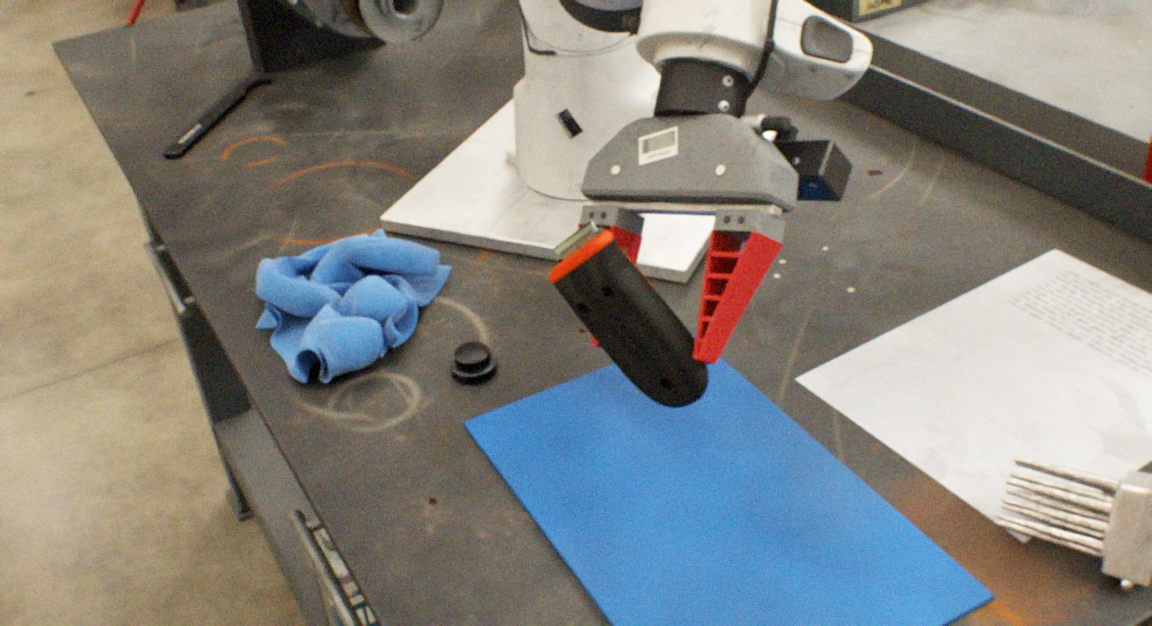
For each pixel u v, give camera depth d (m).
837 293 0.952
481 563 0.727
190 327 1.817
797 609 0.672
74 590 1.921
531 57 1.050
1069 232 1.005
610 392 0.856
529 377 0.886
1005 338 0.883
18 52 4.189
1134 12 1.606
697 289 0.972
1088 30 1.564
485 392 0.874
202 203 1.172
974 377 0.846
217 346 1.857
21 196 3.189
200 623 1.840
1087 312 0.904
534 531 0.747
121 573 1.946
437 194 1.117
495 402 0.863
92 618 1.866
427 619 0.691
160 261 1.229
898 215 1.051
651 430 0.817
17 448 2.251
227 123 1.338
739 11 0.621
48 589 1.927
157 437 2.248
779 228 0.613
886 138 1.183
